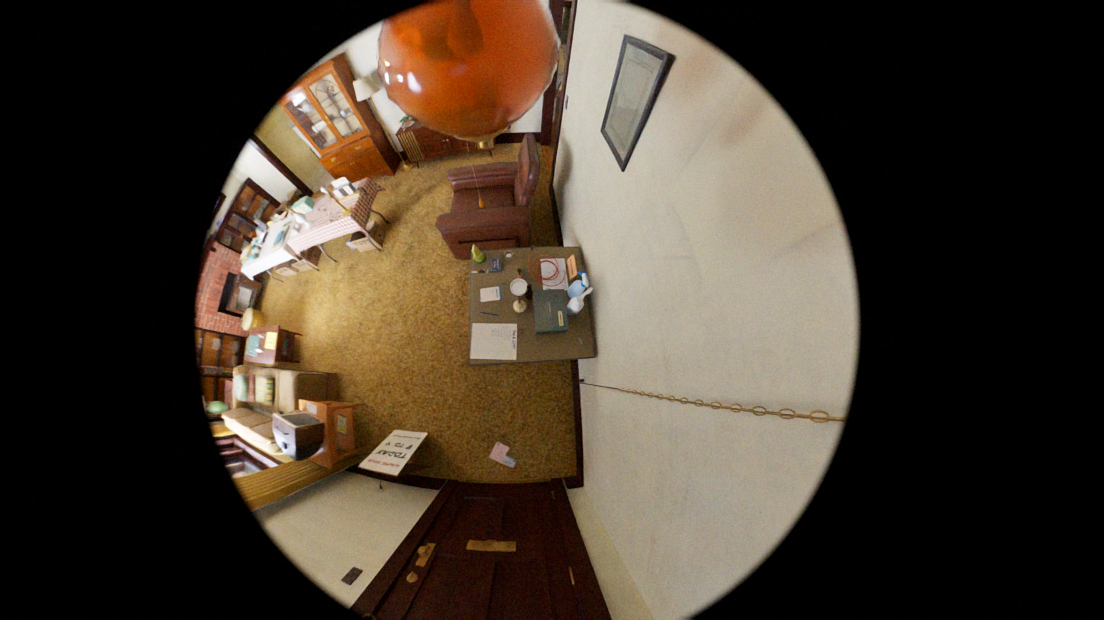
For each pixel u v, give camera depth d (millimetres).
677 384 493
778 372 200
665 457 506
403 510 1028
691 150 316
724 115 192
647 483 578
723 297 330
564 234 1842
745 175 209
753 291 252
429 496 1273
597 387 1200
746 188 217
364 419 1685
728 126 196
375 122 1718
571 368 1842
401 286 2023
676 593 245
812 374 136
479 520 1056
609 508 874
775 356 208
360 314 1951
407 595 390
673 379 513
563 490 1377
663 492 477
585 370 1455
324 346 1850
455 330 1923
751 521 168
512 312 1219
